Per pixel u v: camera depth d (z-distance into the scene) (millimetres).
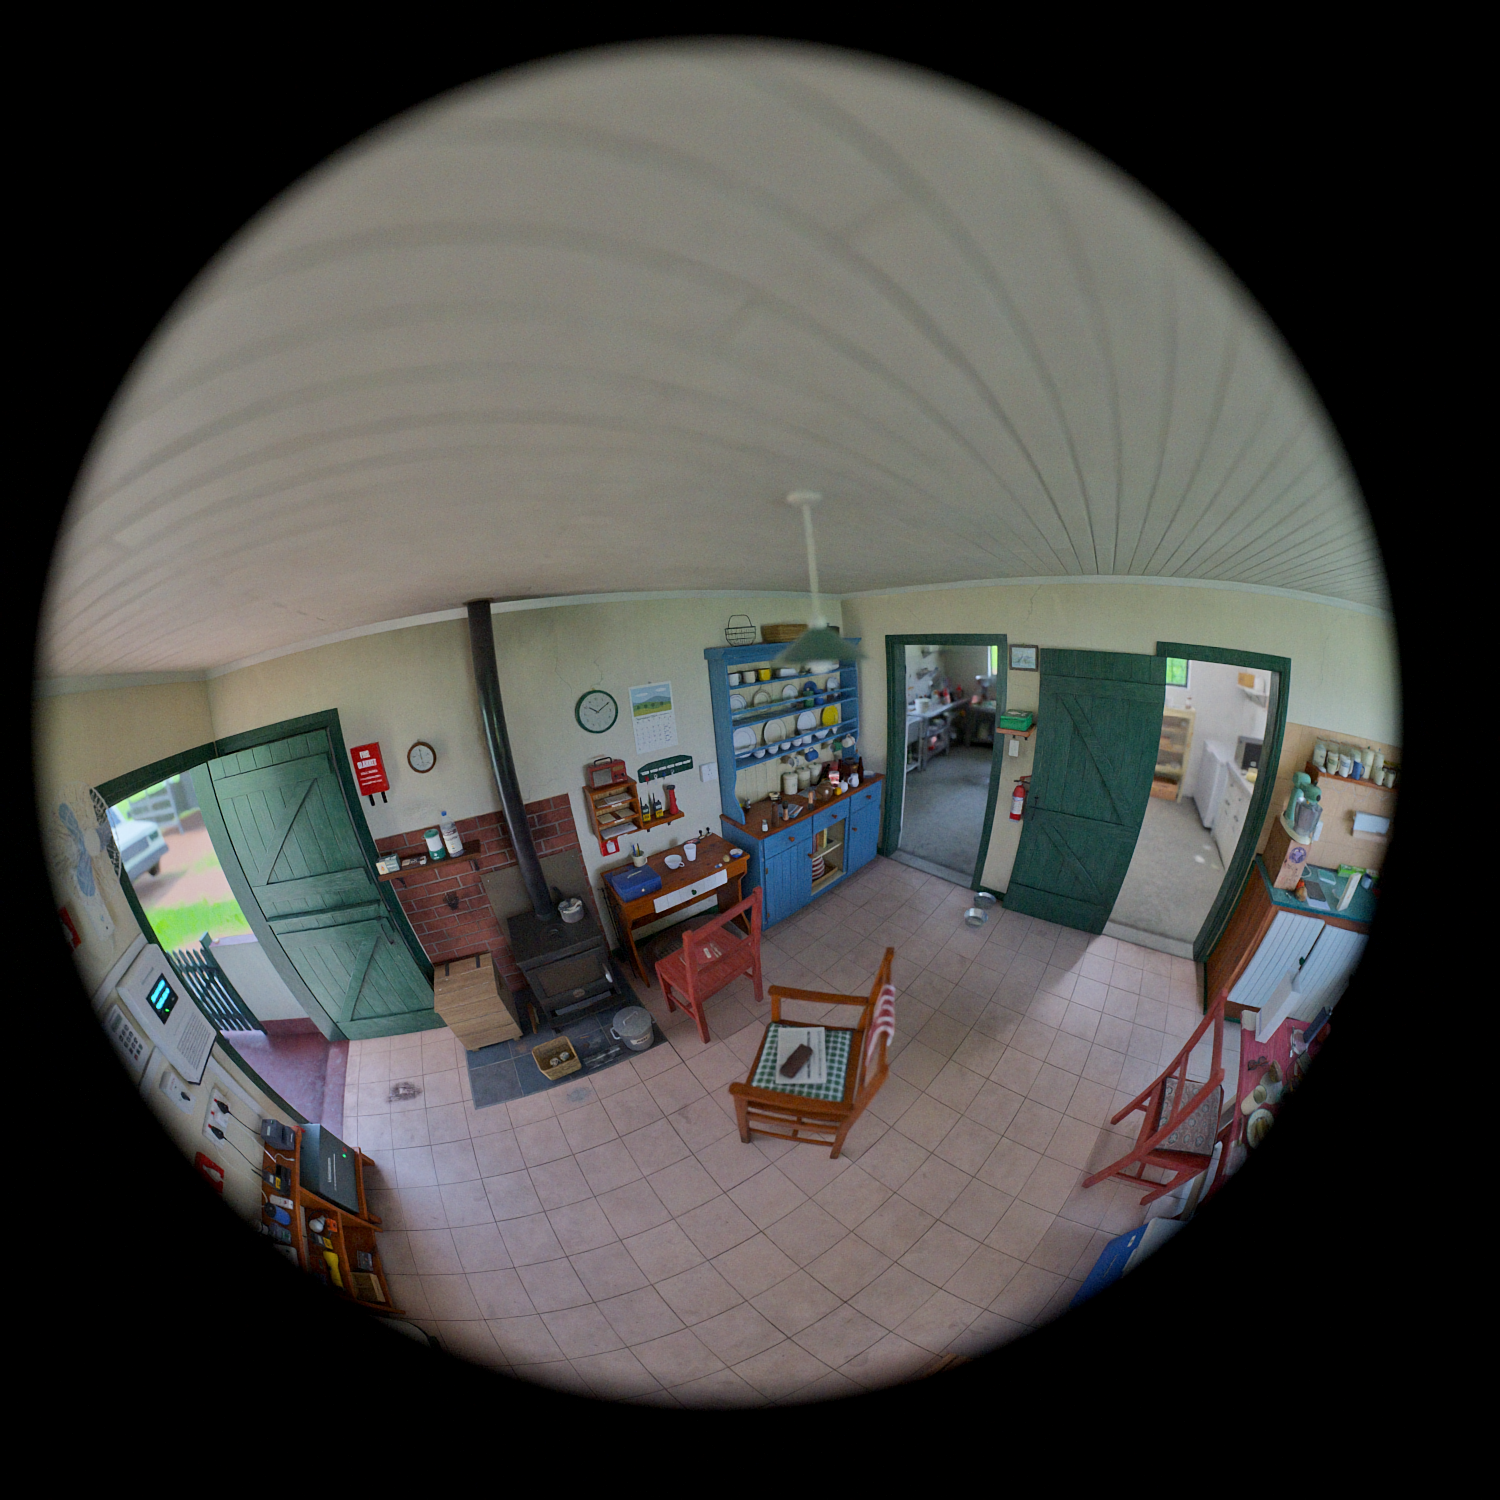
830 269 179
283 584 556
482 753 1881
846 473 709
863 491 814
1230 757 1652
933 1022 1561
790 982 2127
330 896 1243
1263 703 1189
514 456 490
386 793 1572
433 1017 1540
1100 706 1617
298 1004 1059
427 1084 1134
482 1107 1110
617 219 114
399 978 1452
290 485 267
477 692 1666
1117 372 163
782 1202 732
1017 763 2243
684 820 2682
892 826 3340
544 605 1969
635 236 137
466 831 1852
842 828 3101
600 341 276
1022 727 1965
